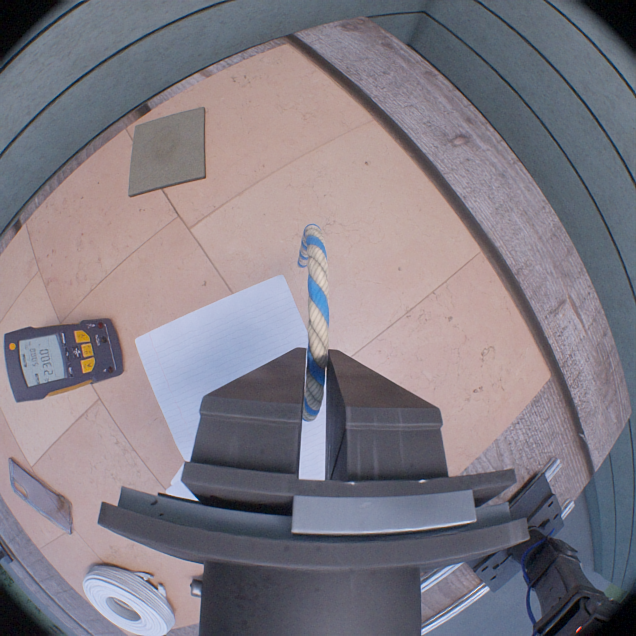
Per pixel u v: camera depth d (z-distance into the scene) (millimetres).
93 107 394
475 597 389
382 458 72
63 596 310
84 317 370
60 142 401
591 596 104
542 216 456
